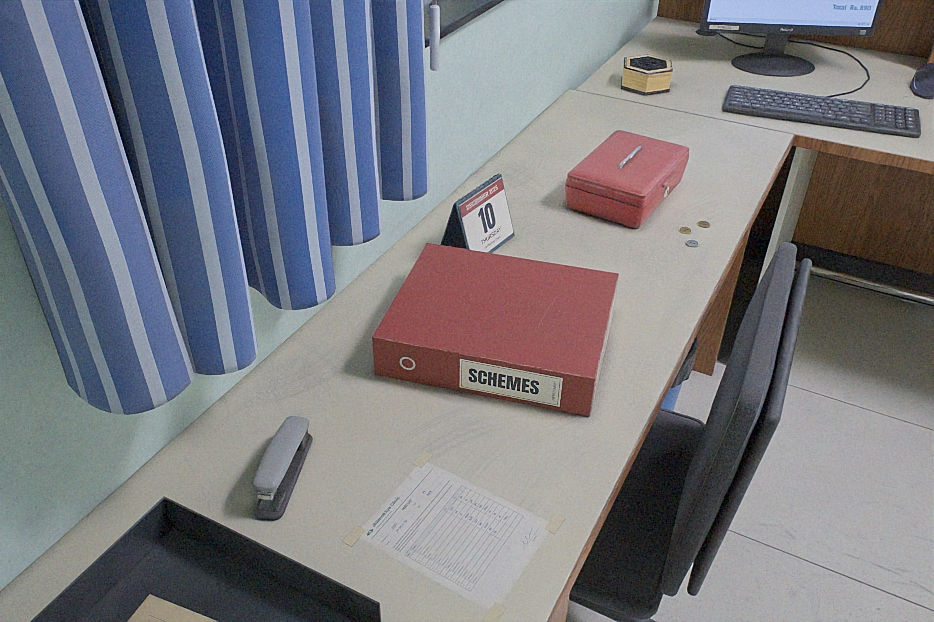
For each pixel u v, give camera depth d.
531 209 1.667
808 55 2.373
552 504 1.067
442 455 1.132
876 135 1.956
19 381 0.900
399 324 1.240
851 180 2.633
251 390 1.232
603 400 1.224
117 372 0.839
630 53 2.377
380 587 0.967
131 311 0.805
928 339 2.572
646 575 1.341
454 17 1.494
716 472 1.103
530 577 0.980
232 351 0.913
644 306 1.411
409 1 1.074
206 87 0.757
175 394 0.898
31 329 0.894
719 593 1.844
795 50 2.404
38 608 0.943
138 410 0.878
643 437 1.182
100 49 0.748
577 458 1.131
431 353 1.204
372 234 1.152
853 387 2.392
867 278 2.758
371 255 1.501
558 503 1.069
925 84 2.144
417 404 1.212
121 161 0.746
